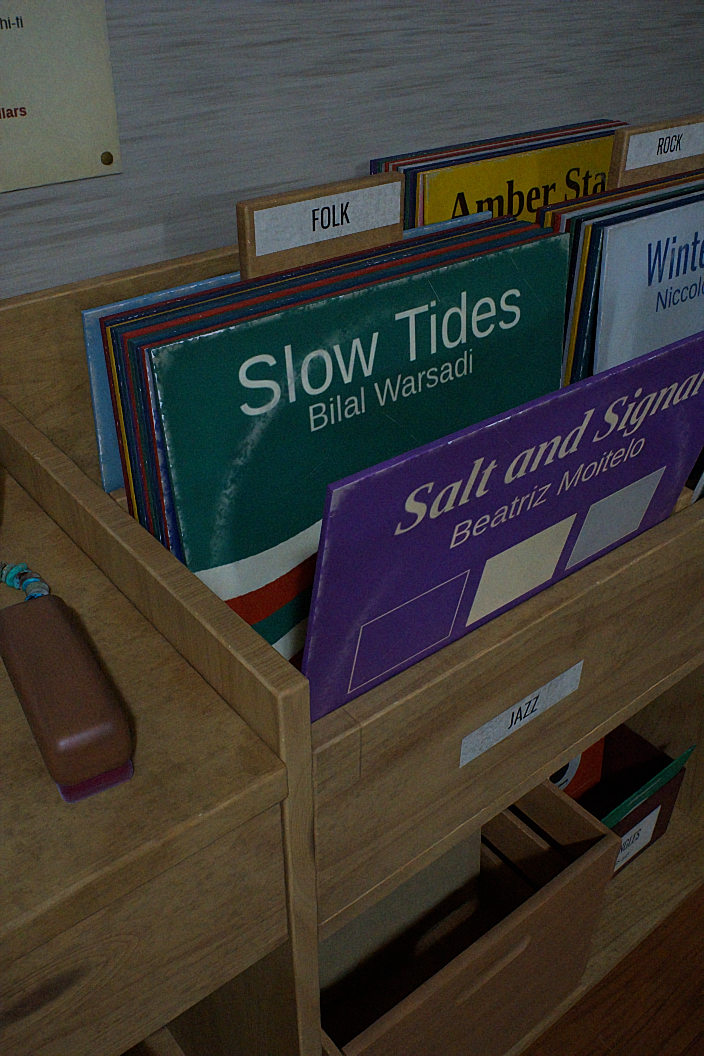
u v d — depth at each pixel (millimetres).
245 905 480
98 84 650
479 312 591
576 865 855
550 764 648
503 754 592
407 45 802
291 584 576
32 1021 411
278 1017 617
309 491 557
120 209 705
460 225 646
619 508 562
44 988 406
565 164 841
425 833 573
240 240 533
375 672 486
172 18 663
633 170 720
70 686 417
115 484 576
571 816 923
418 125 850
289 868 492
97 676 424
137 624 520
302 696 429
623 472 532
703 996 1111
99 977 428
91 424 734
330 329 521
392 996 1014
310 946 546
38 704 408
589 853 865
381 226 584
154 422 481
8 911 371
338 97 782
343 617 427
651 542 604
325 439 549
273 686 423
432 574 457
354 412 556
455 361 594
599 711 660
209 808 416
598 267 646
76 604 534
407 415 585
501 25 857
